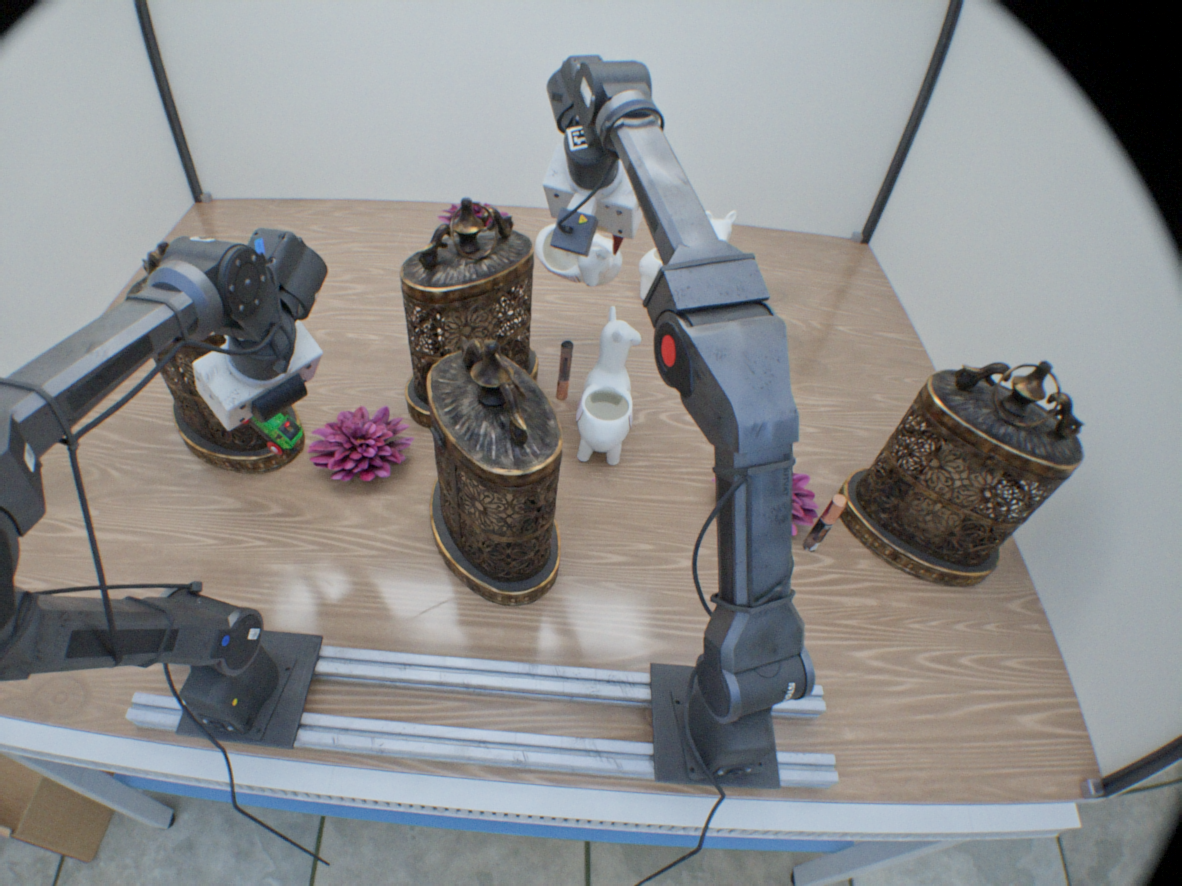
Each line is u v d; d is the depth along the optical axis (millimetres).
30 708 657
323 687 688
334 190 1331
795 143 1170
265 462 854
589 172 618
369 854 1353
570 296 1137
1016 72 785
